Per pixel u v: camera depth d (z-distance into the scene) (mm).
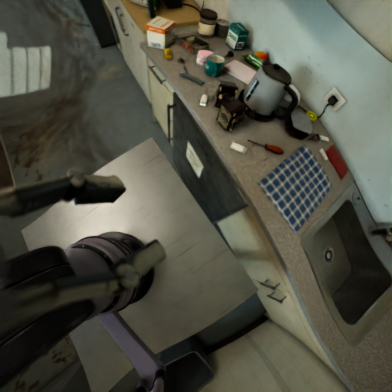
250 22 745
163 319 458
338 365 495
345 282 733
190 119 747
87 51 1877
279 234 595
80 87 1701
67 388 862
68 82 1707
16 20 1846
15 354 109
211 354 1102
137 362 260
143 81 1469
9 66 1664
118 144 1566
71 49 1856
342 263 773
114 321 278
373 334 537
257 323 1266
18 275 123
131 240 464
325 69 581
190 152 966
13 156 1399
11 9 1876
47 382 1027
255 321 1316
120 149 1556
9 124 1481
